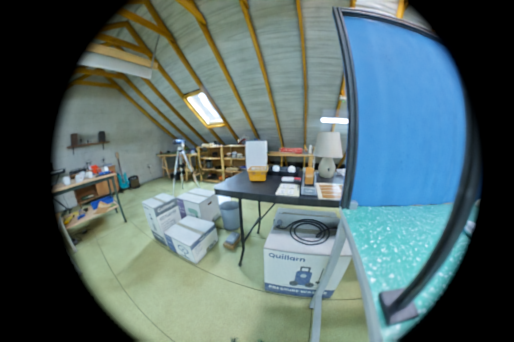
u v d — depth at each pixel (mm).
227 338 366
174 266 831
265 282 709
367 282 148
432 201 312
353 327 354
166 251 975
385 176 379
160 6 639
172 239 937
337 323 415
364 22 261
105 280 383
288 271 634
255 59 1555
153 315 360
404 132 329
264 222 1643
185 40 1216
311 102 2139
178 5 712
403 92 296
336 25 296
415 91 270
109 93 1646
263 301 643
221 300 624
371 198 405
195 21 978
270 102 2199
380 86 319
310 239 681
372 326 81
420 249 158
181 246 914
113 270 515
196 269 858
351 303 523
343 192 423
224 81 1956
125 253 755
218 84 2017
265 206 2078
